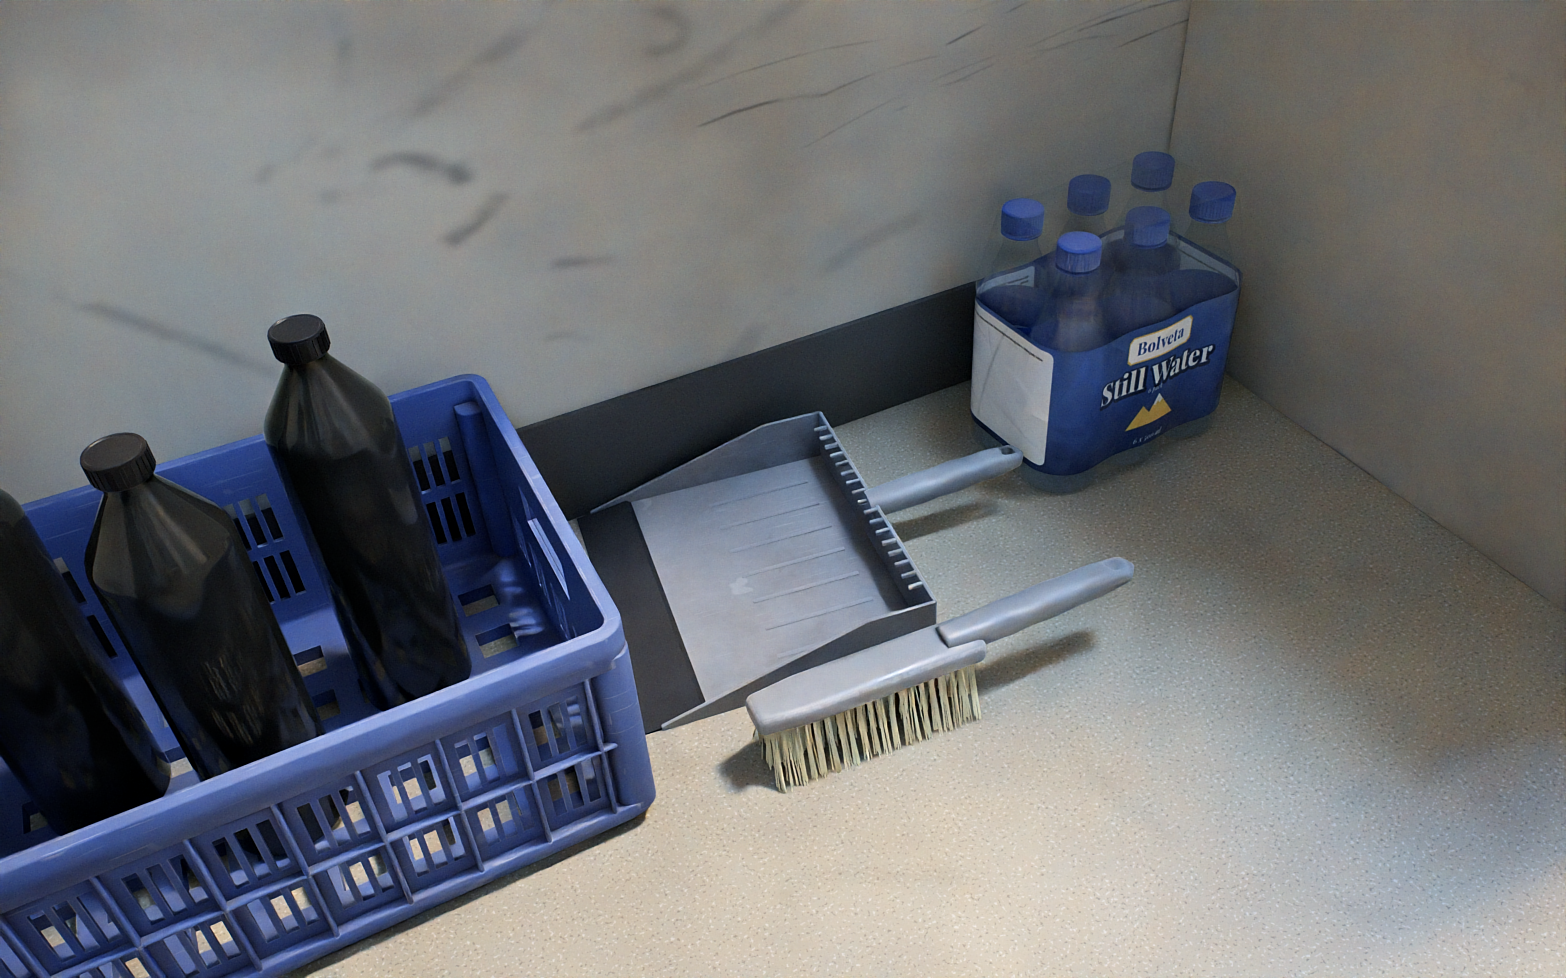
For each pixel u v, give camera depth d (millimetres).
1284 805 811
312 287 854
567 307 949
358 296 871
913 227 1057
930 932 755
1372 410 1023
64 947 766
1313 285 1035
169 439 868
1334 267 1009
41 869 626
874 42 944
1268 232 1061
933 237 1072
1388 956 732
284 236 827
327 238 840
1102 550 996
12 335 787
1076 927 753
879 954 746
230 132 778
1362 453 1047
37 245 766
